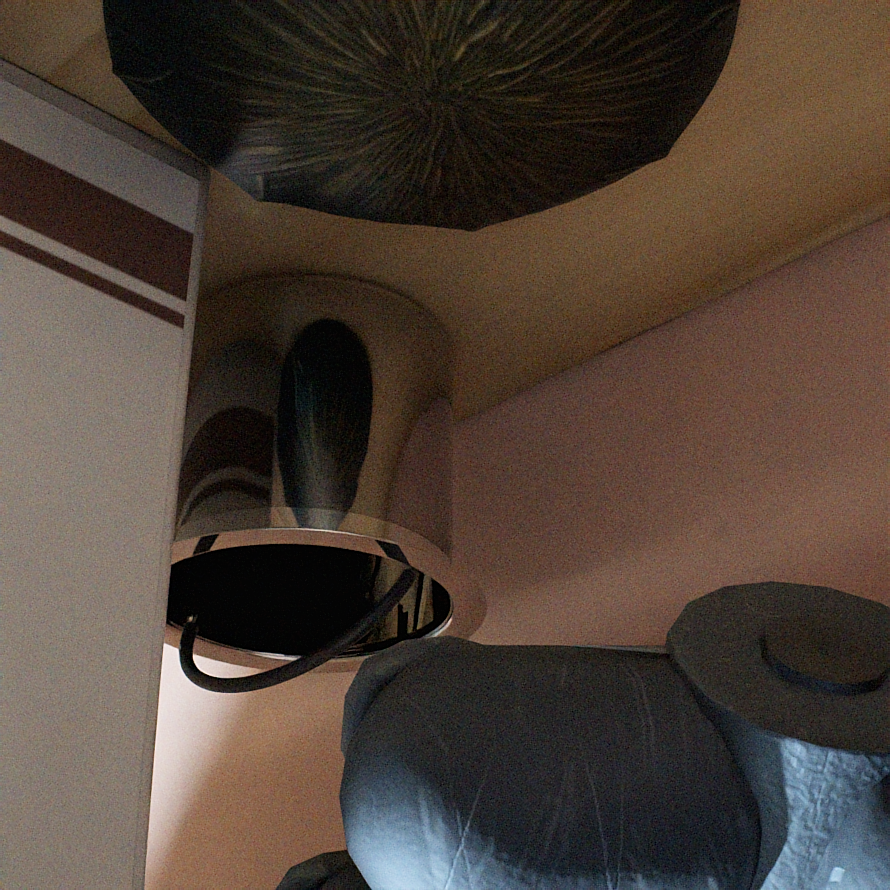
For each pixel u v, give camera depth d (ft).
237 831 1.413
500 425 1.339
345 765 0.238
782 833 0.225
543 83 0.874
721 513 1.123
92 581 0.854
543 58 0.857
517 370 1.280
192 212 1.010
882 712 0.227
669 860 0.222
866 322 1.083
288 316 1.129
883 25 0.909
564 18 0.836
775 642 0.240
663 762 0.223
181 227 0.998
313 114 0.901
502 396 1.318
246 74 0.881
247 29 0.850
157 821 1.513
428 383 1.161
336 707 1.370
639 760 0.222
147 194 0.986
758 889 0.230
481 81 0.869
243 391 1.106
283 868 1.346
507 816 0.217
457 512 1.341
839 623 0.247
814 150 1.019
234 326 1.139
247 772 1.433
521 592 1.248
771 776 0.222
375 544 1.038
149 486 0.906
